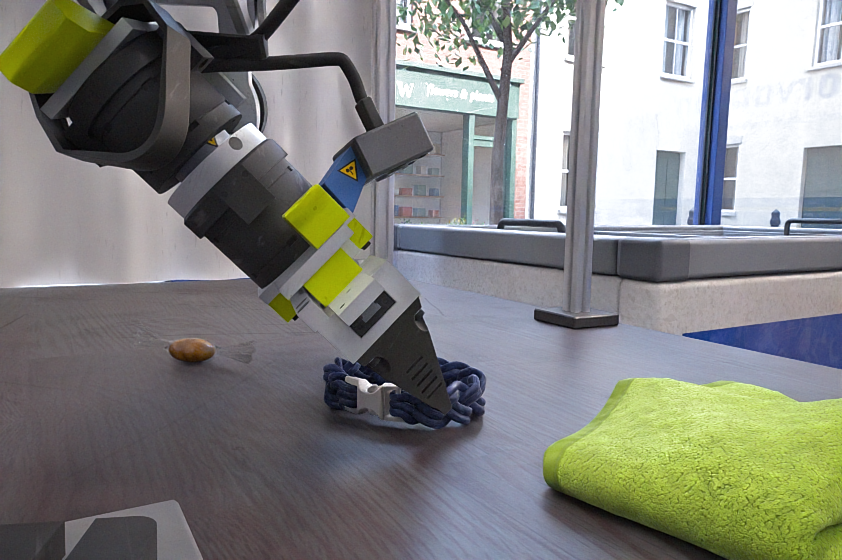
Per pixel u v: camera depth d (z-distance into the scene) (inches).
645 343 21.73
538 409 14.24
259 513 9.20
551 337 22.44
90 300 29.13
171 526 7.90
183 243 37.73
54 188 33.94
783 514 7.59
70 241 34.53
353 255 12.94
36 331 21.95
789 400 10.41
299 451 11.54
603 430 10.17
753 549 7.64
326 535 8.61
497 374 17.21
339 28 40.83
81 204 34.42
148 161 11.23
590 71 24.14
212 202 11.82
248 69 13.21
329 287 10.92
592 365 18.44
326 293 10.91
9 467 10.72
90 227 34.61
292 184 12.45
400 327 10.55
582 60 24.48
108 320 24.22
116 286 34.23
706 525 8.05
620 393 11.16
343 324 10.20
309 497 9.72
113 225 35.05
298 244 12.26
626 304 30.64
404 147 13.61
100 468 10.70
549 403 14.70
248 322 24.28
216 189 11.47
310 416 13.47
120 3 11.61
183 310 26.80
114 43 11.09
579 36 24.36
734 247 31.85
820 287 36.39
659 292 29.34
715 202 83.02
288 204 12.24
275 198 12.14
